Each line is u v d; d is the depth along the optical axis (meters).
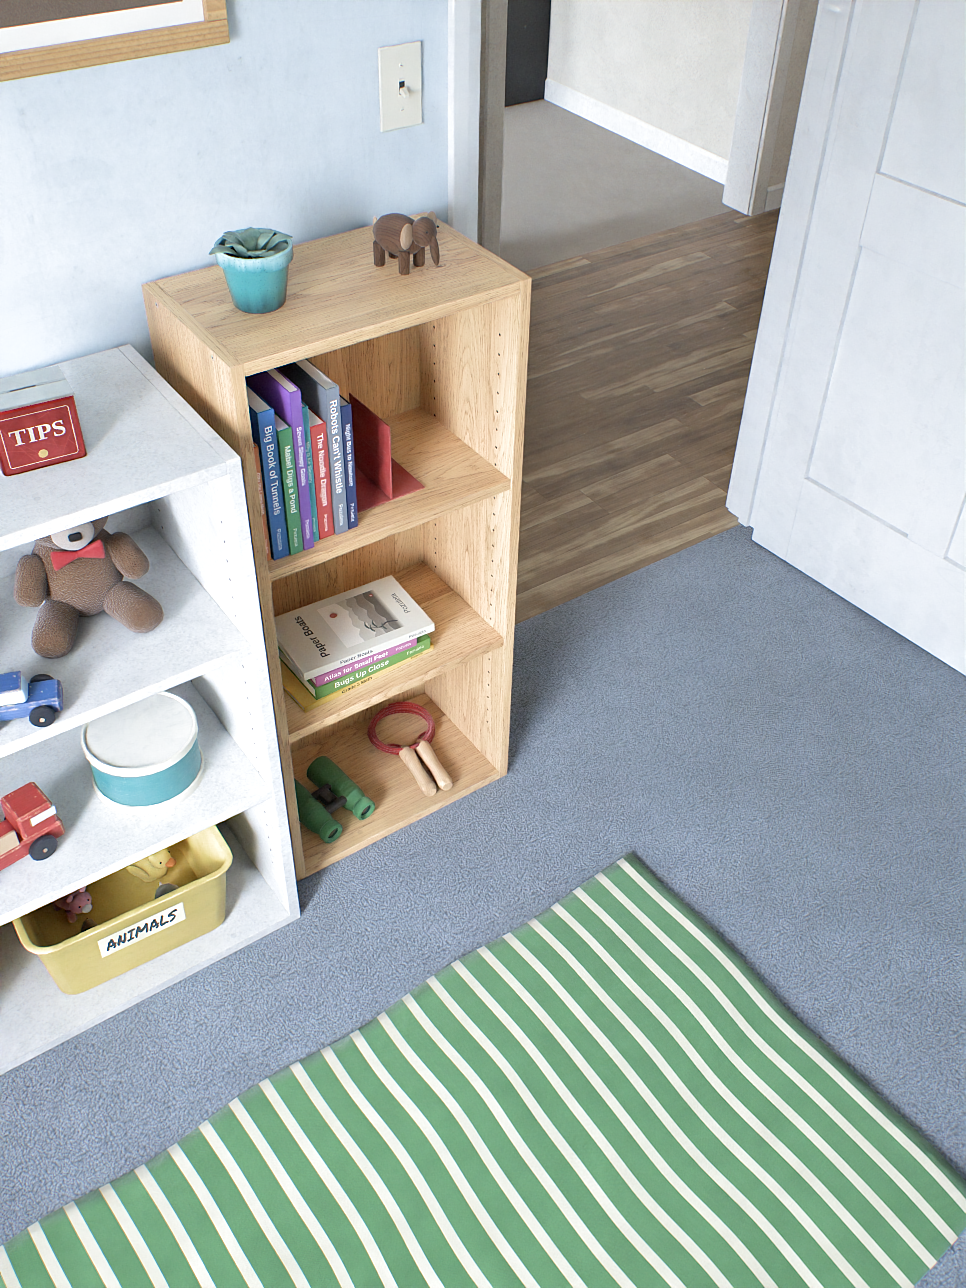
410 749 2.359
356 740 2.412
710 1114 1.863
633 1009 1.994
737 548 2.934
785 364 2.704
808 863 2.231
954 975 2.061
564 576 2.841
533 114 5.155
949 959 2.084
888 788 2.371
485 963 2.049
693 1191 1.775
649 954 2.069
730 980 2.033
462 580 2.184
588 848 2.247
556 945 2.078
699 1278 1.684
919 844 2.269
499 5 3.348
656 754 2.426
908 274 2.330
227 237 1.572
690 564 2.884
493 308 1.774
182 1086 1.886
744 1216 1.749
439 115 1.806
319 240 1.777
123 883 2.142
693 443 3.276
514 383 1.802
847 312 2.476
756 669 2.617
